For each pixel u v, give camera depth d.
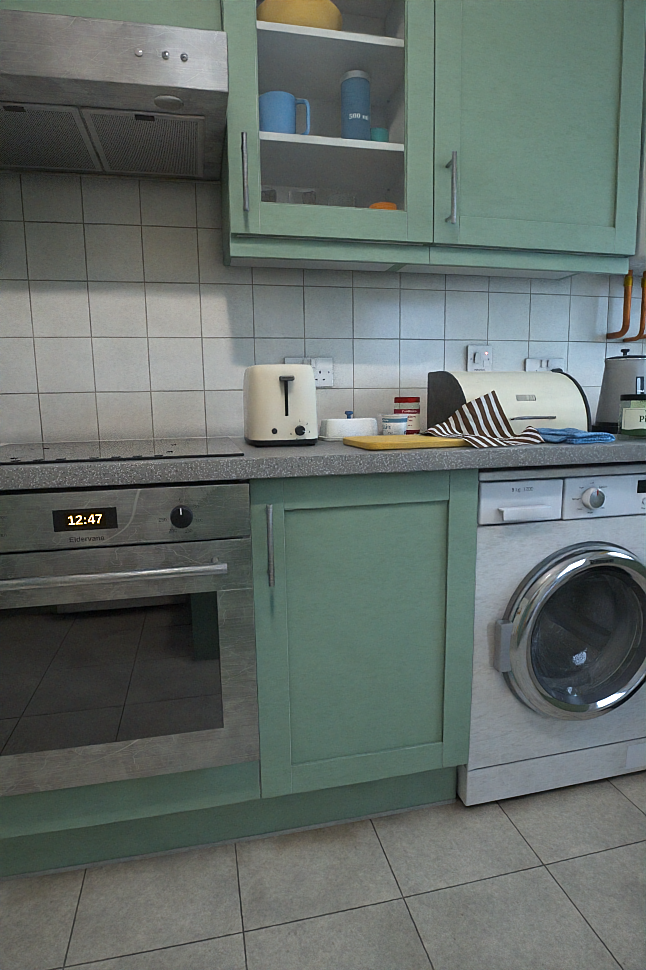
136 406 1.555
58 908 1.093
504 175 1.374
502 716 1.323
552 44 1.349
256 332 1.597
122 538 1.005
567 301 1.798
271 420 1.262
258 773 1.184
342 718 1.217
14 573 0.973
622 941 1.003
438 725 1.275
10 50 0.976
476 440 1.199
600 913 1.063
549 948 0.996
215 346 1.577
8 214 1.412
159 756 1.085
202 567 0.987
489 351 1.754
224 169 1.338
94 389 1.524
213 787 1.166
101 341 1.509
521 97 1.353
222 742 1.110
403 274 1.665
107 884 1.151
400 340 1.694
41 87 1.028
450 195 1.344
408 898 1.111
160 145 1.272
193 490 1.020
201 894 1.127
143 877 1.169
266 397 1.254
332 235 1.298
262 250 1.289
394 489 1.152
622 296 1.840
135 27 1.015
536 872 1.165
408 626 1.218
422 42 1.273
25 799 1.081
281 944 1.017
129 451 1.164
